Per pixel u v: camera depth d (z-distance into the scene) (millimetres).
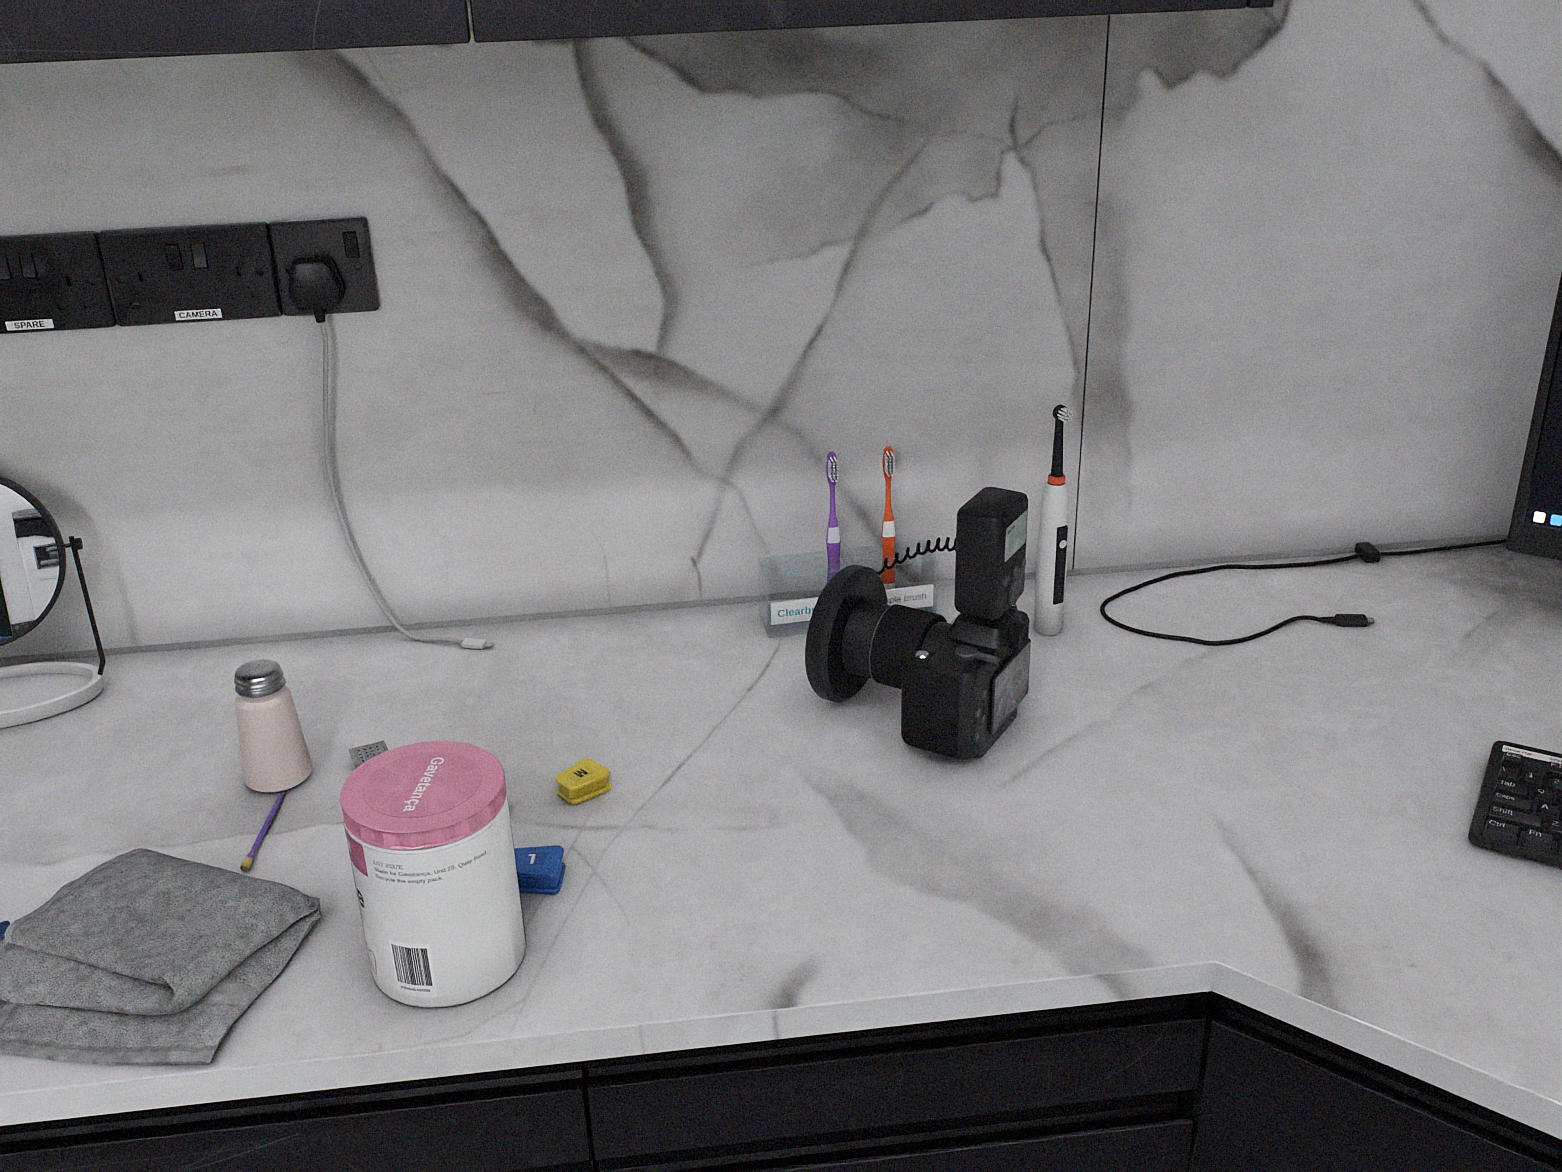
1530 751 1293
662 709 1429
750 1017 1072
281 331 1432
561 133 1385
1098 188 1470
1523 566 1641
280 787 1315
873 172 1436
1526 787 1241
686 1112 1131
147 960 1078
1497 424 1638
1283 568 1651
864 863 1216
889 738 1375
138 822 1290
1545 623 1530
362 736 1401
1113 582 1633
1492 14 1444
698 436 1530
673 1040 1073
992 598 1284
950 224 1467
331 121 1356
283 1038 1059
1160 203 1484
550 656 1523
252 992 1085
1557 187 1529
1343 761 1324
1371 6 1427
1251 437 1608
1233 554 1668
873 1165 1179
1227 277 1526
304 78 1338
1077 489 1609
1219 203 1492
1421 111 1477
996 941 1129
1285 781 1300
